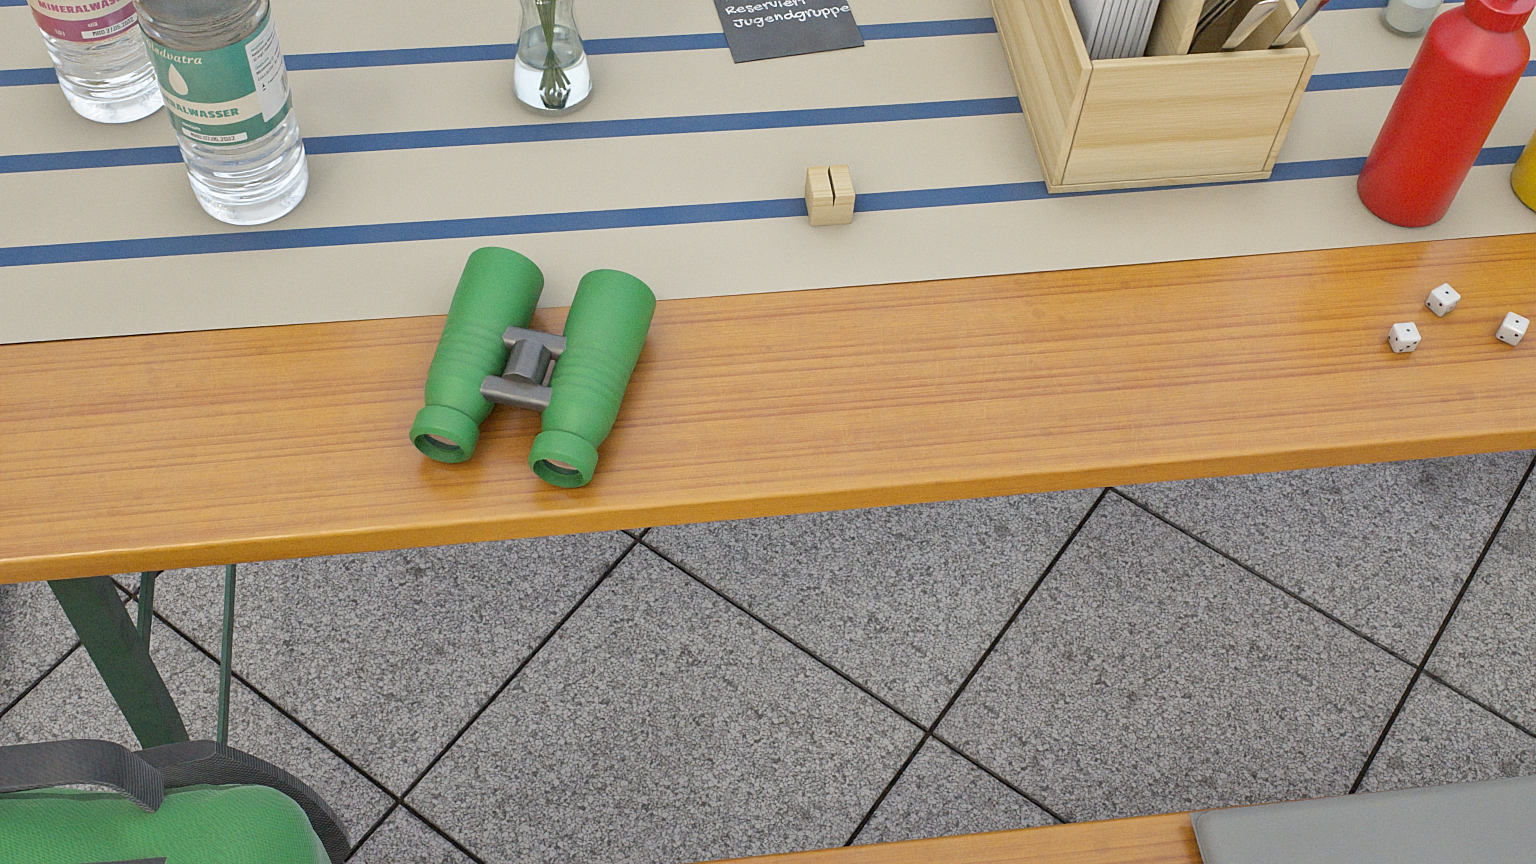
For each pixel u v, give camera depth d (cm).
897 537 199.1
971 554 198.2
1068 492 203.8
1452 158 119.8
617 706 185.0
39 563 105.3
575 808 178.0
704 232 122.6
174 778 93.7
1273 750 185.3
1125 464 112.7
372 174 124.5
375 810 176.9
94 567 106.4
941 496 112.8
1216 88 119.5
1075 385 116.2
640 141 127.6
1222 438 114.2
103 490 108.0
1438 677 191.9
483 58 132.1
